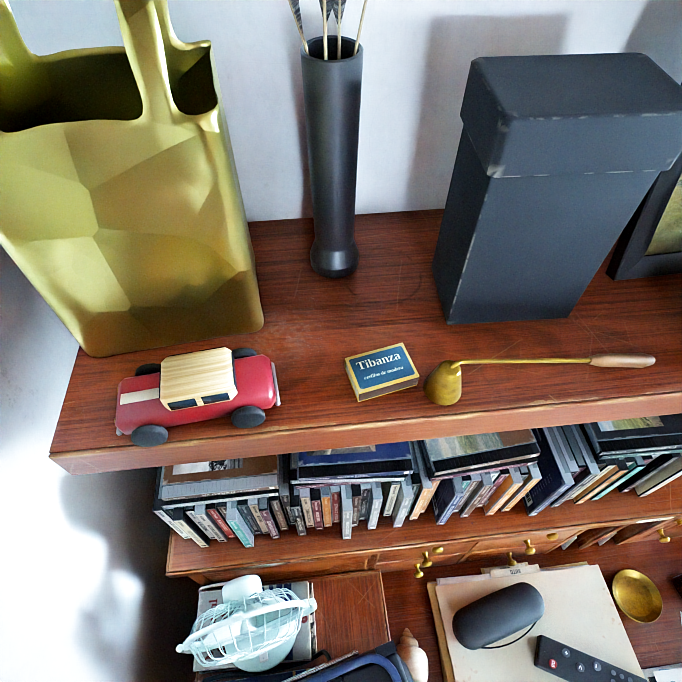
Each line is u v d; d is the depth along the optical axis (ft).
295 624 1.856
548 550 2.731
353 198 1.318
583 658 2.329
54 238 0.975
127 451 1.159
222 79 1.286
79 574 1.719
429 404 1.230
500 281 1.250
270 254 1.578
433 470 1.618
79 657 1.671
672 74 1.416
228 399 1.111
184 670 2.793
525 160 0.937
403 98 1.385
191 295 1.191
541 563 2.770
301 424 1.194
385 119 1.431
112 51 1.004
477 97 0.996
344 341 1.355
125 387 1.158
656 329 1.385
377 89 1.355
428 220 1.689
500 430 1.311
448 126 1.473
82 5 1.117
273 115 1.383
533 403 1.233
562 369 1.298
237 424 1.149
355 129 1.144
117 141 0.843
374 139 1.481
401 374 1.229
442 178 1.629
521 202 1.040
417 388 1.260
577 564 2.689
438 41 1.268
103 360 1.313
